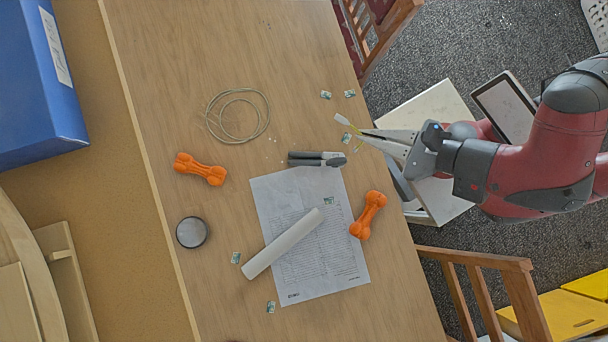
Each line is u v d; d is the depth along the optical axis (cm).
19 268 36.8
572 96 44.8
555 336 149.4
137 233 44.5
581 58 204.0
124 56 117.8
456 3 204.4
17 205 44.3
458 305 122.4
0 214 37.3
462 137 95.6
